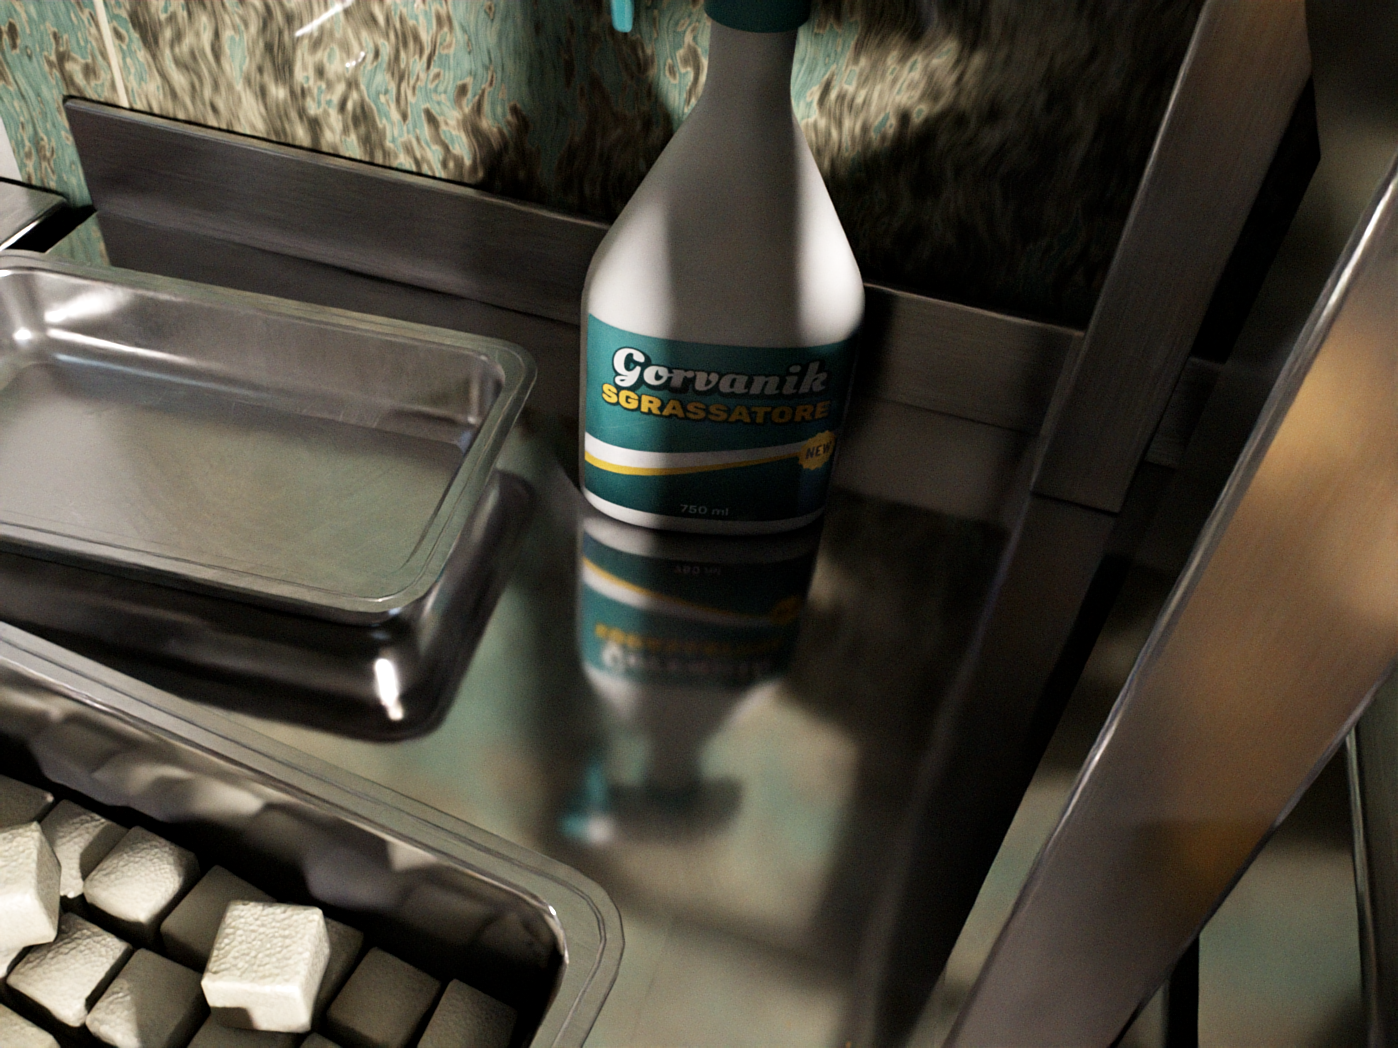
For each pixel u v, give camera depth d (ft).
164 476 1.729
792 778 1.444
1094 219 1.714
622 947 1.060
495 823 1.379
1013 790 1.451
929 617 1.634
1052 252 1.764
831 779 1.447
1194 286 1.528
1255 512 0.672
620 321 1.486
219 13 1.918
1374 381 0.603
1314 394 0.616
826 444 1.617
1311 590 0.695
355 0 1.834
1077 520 1.782
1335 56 0.716
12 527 1.469
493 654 1.546
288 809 1.164
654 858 1.360
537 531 1.701
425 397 1.823
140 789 1.250
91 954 1.164
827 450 1.627
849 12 1.629
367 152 2.006
